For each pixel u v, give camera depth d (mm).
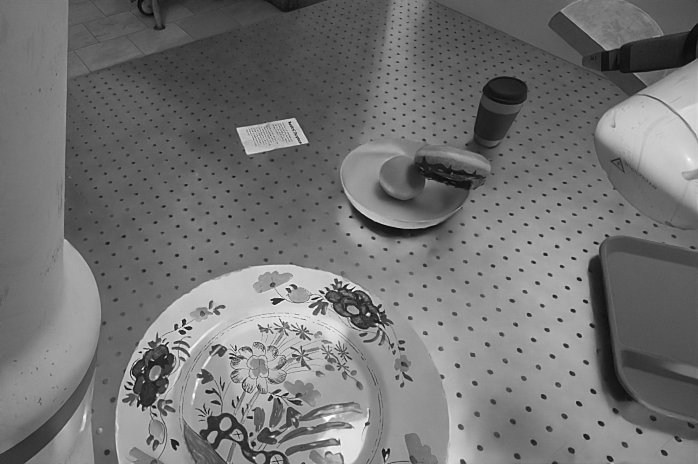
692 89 298
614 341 546
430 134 853
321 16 1192
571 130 849
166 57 1073
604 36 546
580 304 605
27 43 130
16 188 155
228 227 714
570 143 824
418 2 1231
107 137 875
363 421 503
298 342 567
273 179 784
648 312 592
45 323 221
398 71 1003
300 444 489
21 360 211
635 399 504
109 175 802
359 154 779
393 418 485
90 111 935
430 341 576
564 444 492
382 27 1142
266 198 754
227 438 495
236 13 2890
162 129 887
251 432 498
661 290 613
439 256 665
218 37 1131
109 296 635
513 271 643
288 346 565
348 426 500
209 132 877
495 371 548
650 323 581
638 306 598
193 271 659
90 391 280
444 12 1187
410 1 1237
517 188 752
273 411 512
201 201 753
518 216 711
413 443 465
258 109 922
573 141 828
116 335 594
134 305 624
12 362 208
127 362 569
